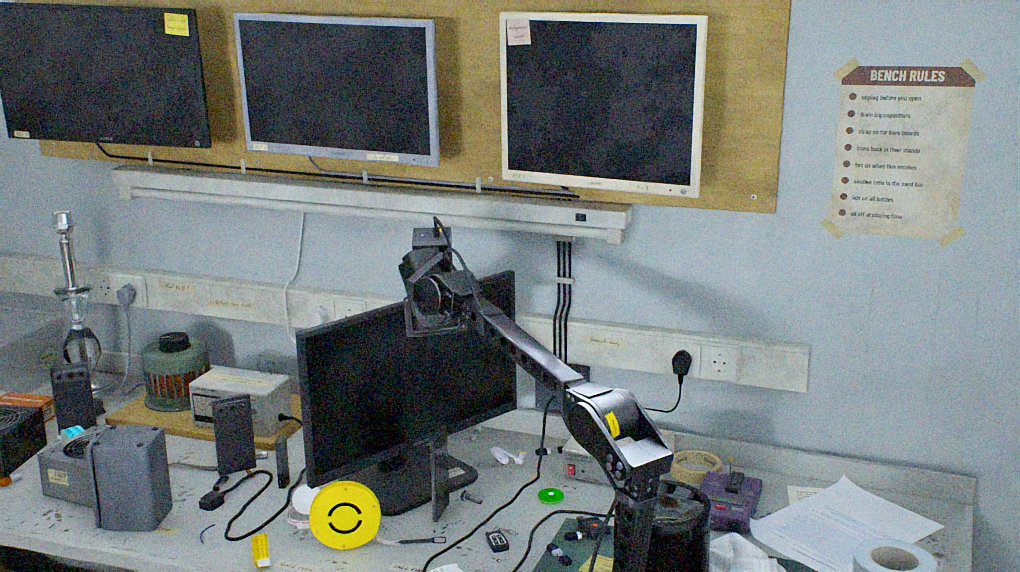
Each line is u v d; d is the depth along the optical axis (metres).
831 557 2.103
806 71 2.166
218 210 2.738
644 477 1.585
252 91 2.435
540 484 2.363
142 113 2.535
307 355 2.091
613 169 2.171
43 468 2.359
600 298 2.454
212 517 2.278
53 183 2.887
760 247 2.298
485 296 2.336
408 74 2.281
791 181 2.237
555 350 2.488
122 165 2.757
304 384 2.100
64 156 2.826
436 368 2.297
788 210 2.256
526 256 2.486
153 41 2.474
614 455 1.580
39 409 2.557
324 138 2.401
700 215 2.321
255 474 2.434
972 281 2.179
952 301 2.202
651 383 2.473
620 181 2.172
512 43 2.184
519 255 2.492
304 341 2.078
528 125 2.220
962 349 2.223
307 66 2.365
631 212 2.340
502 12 2.177
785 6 2.128
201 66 2.470
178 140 2.533
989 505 2.298
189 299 2.810
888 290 2.236
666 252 2.370
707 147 2.256
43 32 2.534
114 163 2.803
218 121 2.640
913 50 2.094
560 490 2.315
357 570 2.090
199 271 2.814
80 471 2.309
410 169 2.502
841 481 2.342
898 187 2.171
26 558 3.333
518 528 2.208
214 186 2.636
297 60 2.370
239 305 2.762
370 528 2.144
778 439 2.409
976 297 2.185
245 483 2.399
